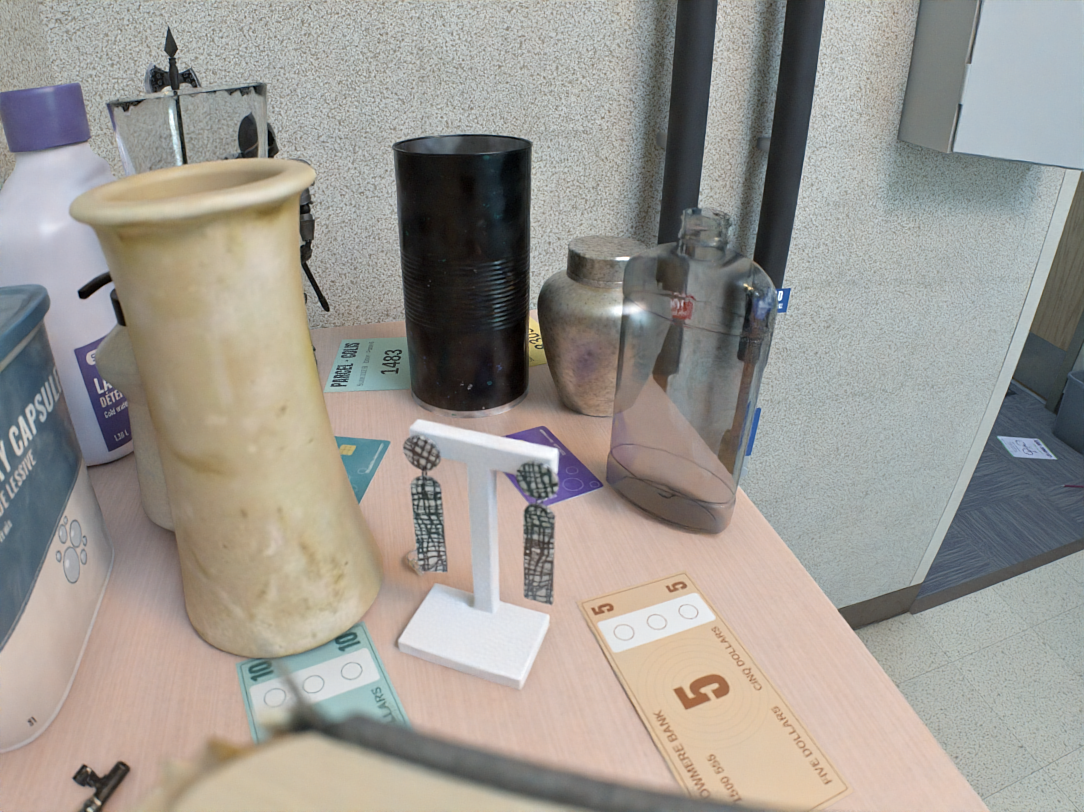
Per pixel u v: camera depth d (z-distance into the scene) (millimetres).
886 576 1345
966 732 1151
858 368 994
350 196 672
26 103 338
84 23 509
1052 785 1028
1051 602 1451
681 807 60
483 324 463
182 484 262
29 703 236
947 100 700
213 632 294
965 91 671
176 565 349
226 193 205
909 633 1397
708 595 346
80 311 376
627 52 665
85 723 253
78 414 399
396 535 383
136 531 371
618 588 350
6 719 226
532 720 277
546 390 541
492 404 500
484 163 405
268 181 220
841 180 812
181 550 288
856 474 1127
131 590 328
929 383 1062
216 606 287
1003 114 702
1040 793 1017
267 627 290
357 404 514
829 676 296
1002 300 1012
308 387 277
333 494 301
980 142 715
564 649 313
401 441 470
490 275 446
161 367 235
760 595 345
